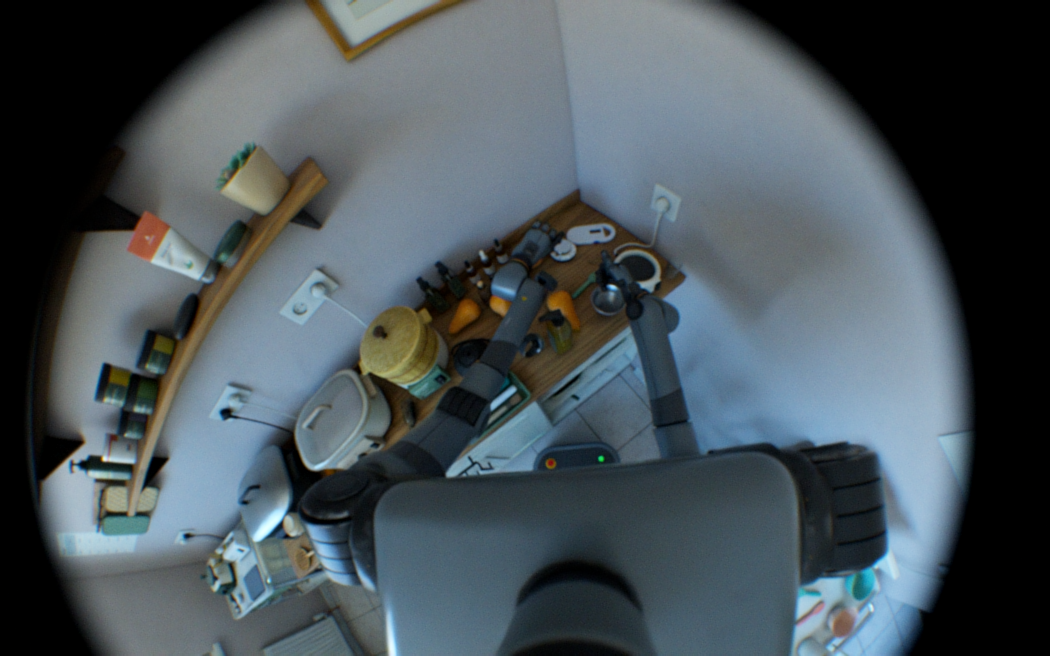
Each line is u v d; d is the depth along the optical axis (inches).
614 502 5.14
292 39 6.30
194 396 20.65
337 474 10.02
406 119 14.80
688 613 4.12
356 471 10.29
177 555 35.08
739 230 16.22
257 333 21.71
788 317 17.00
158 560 31.40
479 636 5.18
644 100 13.54
